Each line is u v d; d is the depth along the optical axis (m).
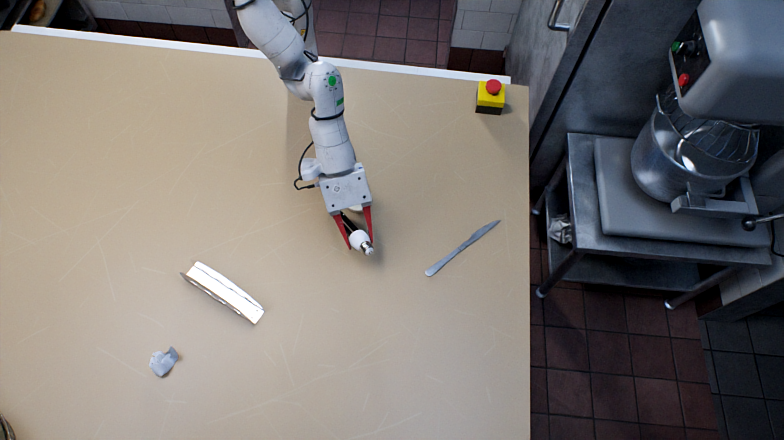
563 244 1.815
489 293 1.116
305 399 1.008
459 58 2.344
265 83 1.373
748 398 1.771
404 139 1.299
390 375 1.033
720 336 1.868
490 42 2.242
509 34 2.193
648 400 1.761
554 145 1.739
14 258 1.131
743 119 1.064
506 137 1.308
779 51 0.928
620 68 1.397
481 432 0.987
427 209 1.208
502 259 1.153
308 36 1.212
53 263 1.127
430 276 1.130
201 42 2.402
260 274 1.125
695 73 1.027
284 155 1.269
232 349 1.050
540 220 2.073
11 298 1.089
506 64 2.212
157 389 1.011
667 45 1.312
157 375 1.016
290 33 0.843
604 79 1.440
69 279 1.111
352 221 1.189
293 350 1.051
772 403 1.765
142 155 1.260
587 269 1.774
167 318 1.076
